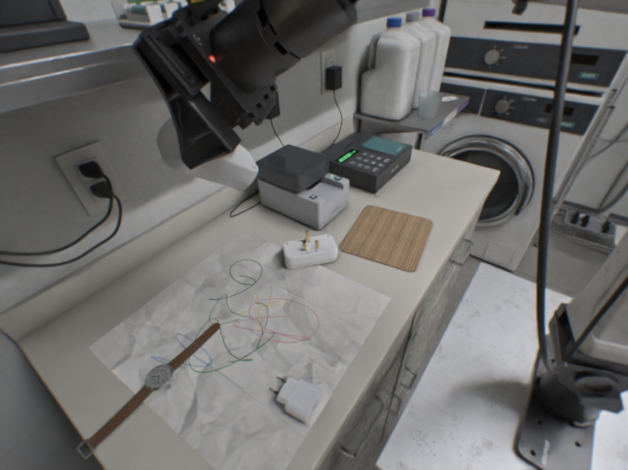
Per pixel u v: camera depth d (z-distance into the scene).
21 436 0.625
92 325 0.566
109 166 0.568
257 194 0.879
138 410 0.455
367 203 0.833
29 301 0.536
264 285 0.627
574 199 2.233
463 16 1.373
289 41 0.235
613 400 0.324
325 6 0.214
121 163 0.588
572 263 1.941
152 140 0.618
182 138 0.302
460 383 0.445
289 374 0.490
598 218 1.984
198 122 0.285
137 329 0.557
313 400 0.436
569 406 0.379
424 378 0.452
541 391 0.415
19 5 0.324
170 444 0.422
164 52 0.235
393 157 0.905
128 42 0.330
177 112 0.280
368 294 0.604
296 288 0.620
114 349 0.529
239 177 0.383
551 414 0.403
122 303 0.602
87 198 0.559
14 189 0.479
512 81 1.457
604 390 0.329
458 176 0.926
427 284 0.620
